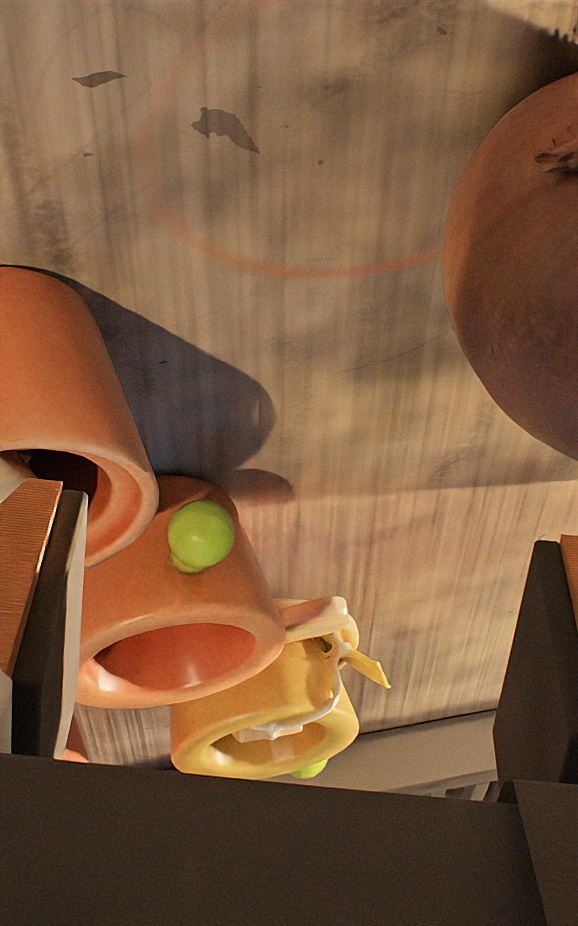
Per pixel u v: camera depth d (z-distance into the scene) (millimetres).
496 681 569
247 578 388
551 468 437
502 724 133
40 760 80
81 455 303
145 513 320
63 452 332
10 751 101
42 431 290
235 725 453
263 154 304
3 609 110
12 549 117
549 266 261
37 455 335
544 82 301
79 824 76
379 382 382
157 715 535
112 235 316
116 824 76
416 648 528
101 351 318
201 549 369
